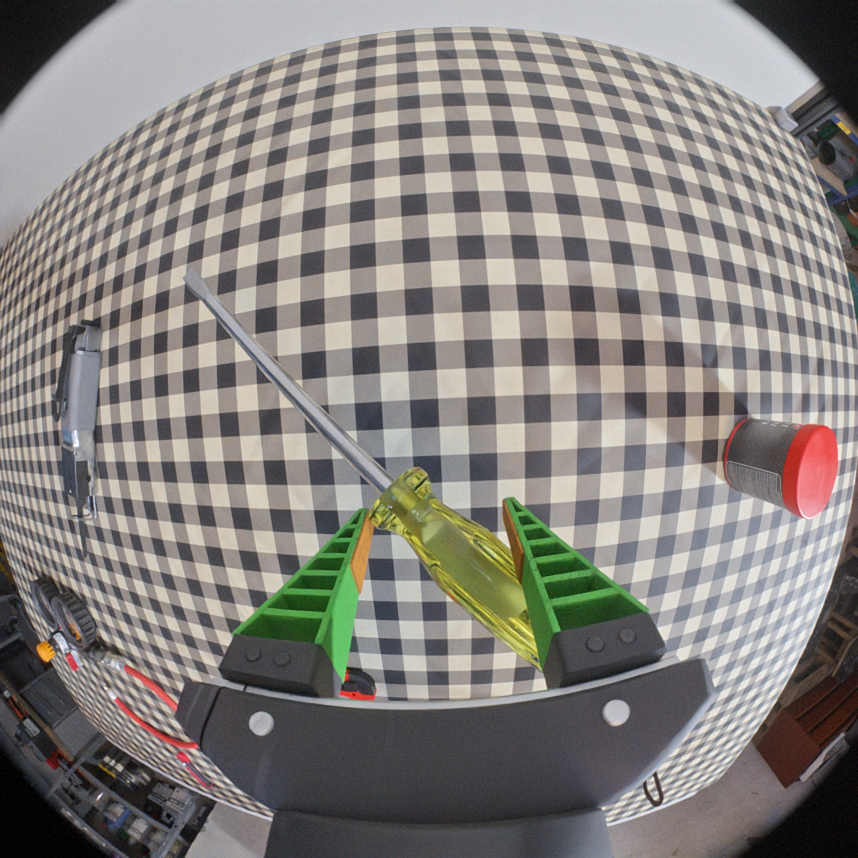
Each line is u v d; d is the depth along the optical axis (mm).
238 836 713
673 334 239
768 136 186
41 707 725
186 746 332
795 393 229
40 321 286
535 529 116
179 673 320
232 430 274
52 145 174
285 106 237
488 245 244
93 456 285
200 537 289
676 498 252
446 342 254
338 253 252
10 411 311
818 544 240
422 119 233
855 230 667
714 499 249
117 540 303
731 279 226
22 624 1022
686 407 244
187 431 278
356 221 248
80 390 253
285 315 260
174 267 263
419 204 243
